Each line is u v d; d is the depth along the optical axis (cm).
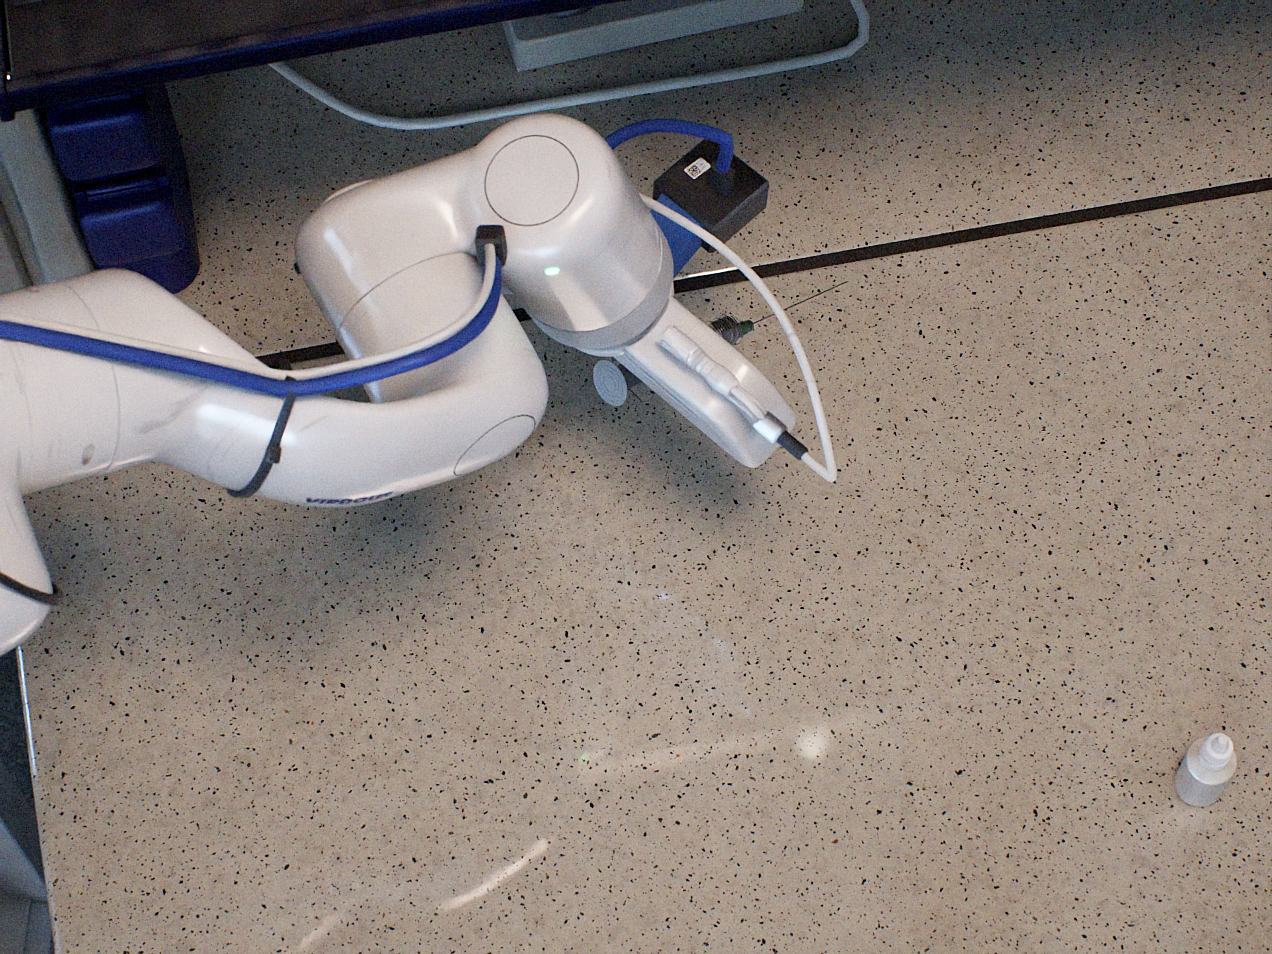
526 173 123.8
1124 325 159.0
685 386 135.6
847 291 160.0
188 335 115.9
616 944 143.7
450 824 146.6
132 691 149.9
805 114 165.2
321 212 125.9
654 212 139.3
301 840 146.2
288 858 145.8
